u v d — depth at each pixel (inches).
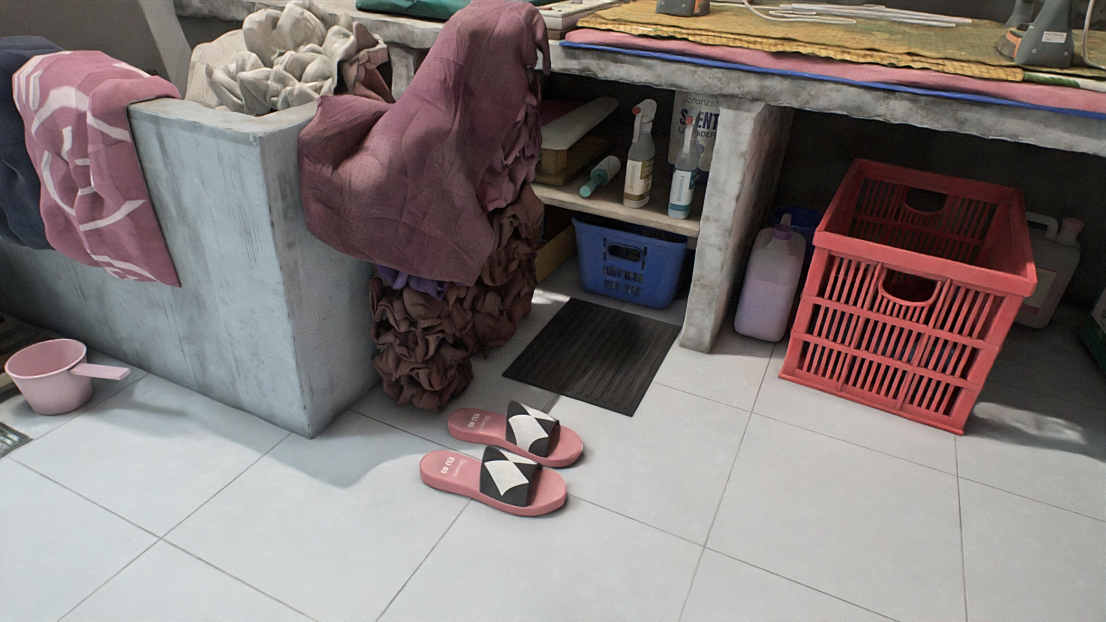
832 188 82.17
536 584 41.77
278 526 44.59
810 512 47.93
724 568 43.48
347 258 50.01
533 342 64.36
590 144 78.06
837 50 49.28
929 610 41.56
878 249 52.39
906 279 73.98
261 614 39.14
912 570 44.07
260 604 39.68
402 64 64.41
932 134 75.05
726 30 53.39
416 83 45.36
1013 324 72.19
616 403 56.88
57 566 41.19
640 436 53.95
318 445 51.27
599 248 69.67
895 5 71.17
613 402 57.16
